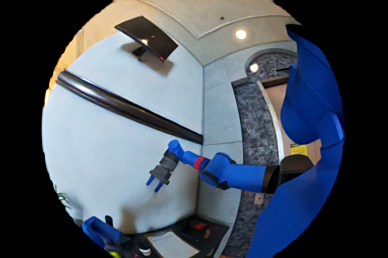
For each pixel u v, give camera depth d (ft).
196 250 0.433
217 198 1.960
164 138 1.945
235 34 2.279
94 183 0.556
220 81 3.438
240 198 1.637
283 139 1.736
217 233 0.967
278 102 2.071
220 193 1.981
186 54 3.552
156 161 1.665
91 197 0.372
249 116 2.508
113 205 0.649
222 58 3.935
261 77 2.433
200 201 2.226
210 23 1.952
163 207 1.413
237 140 2.266
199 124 3.176
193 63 3.906
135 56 1.433
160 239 0.645
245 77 2.639
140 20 0.627
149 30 0.996
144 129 1.597
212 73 4.011
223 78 3.376
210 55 3.979
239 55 3.122
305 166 0.186
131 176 1.169
